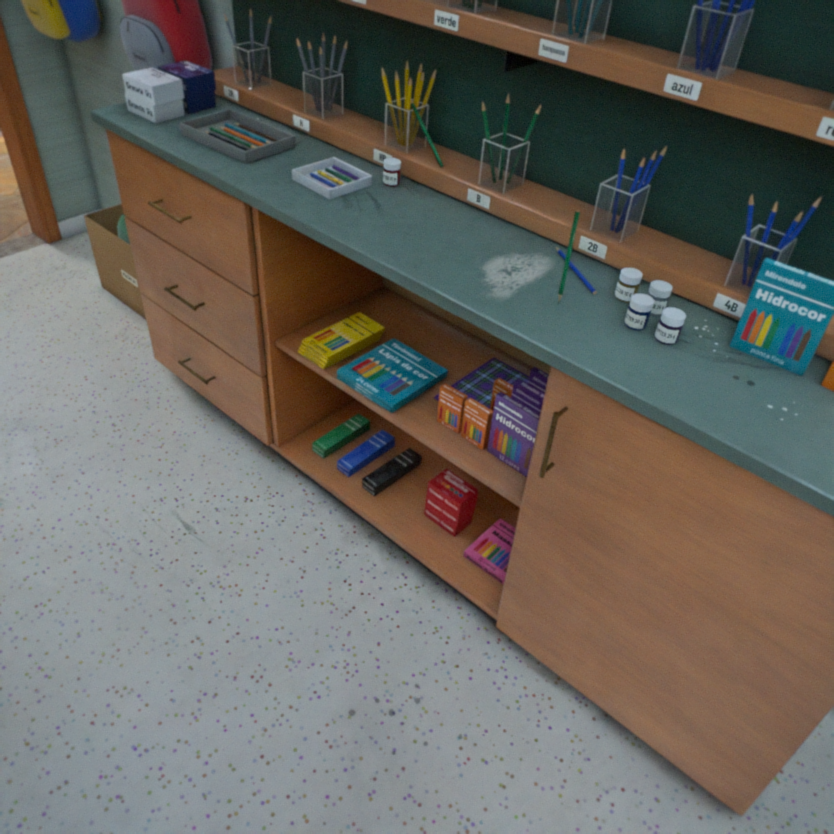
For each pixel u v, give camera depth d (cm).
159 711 160.8
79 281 289.5
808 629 111.4
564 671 160.1
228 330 193.9
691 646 130.1
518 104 155.2
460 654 175.5
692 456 111.5
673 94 118.6
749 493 107.6
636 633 138.5
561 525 139.0
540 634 160.0
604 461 124.2
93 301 279.5
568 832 146.9
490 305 128.7
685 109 132.5
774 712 123.8
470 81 160.7
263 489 211.9
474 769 155.2
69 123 294.3
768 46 119.2
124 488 209.1
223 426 231.0
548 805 150.6
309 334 190.0
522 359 186.2
